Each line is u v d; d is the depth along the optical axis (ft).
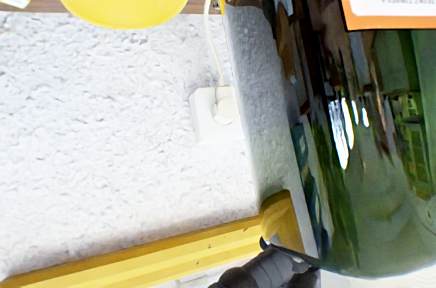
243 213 1.537
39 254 1.228
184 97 1.523
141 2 1.309
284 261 0.469
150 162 1.422
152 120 1.454
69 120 1.337
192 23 1.597
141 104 1.448
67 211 1.284
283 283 0.468
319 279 0.539
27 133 1.276
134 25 1.364
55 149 1.302
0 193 1.215
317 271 0.531
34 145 1.278
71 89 1.358
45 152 1.288
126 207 1.361
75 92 1.361
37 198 1.254
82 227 1.293
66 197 1.290
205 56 1.594
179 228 1.423
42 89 1.319
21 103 1.285
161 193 1.418
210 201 1.489
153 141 1.441
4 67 1.283
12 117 1.266
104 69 1.416
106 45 1.435
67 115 1.337
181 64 1.544
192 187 1.470
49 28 1.364
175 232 1.414
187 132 1.502
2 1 1.173
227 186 1.530
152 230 1.383
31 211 1.241
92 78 1.393
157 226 1.392
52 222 1.260
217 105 1.342
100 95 1.394
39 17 1.356
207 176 1.503
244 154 1.586
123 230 1.343
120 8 1.303
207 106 1.410
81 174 1.321
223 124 1.429
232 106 1.356
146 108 1.453
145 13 1.339
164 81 1.502
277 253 0.475
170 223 1.413
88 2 1.201
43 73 1.329
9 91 1.276
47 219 1.255
